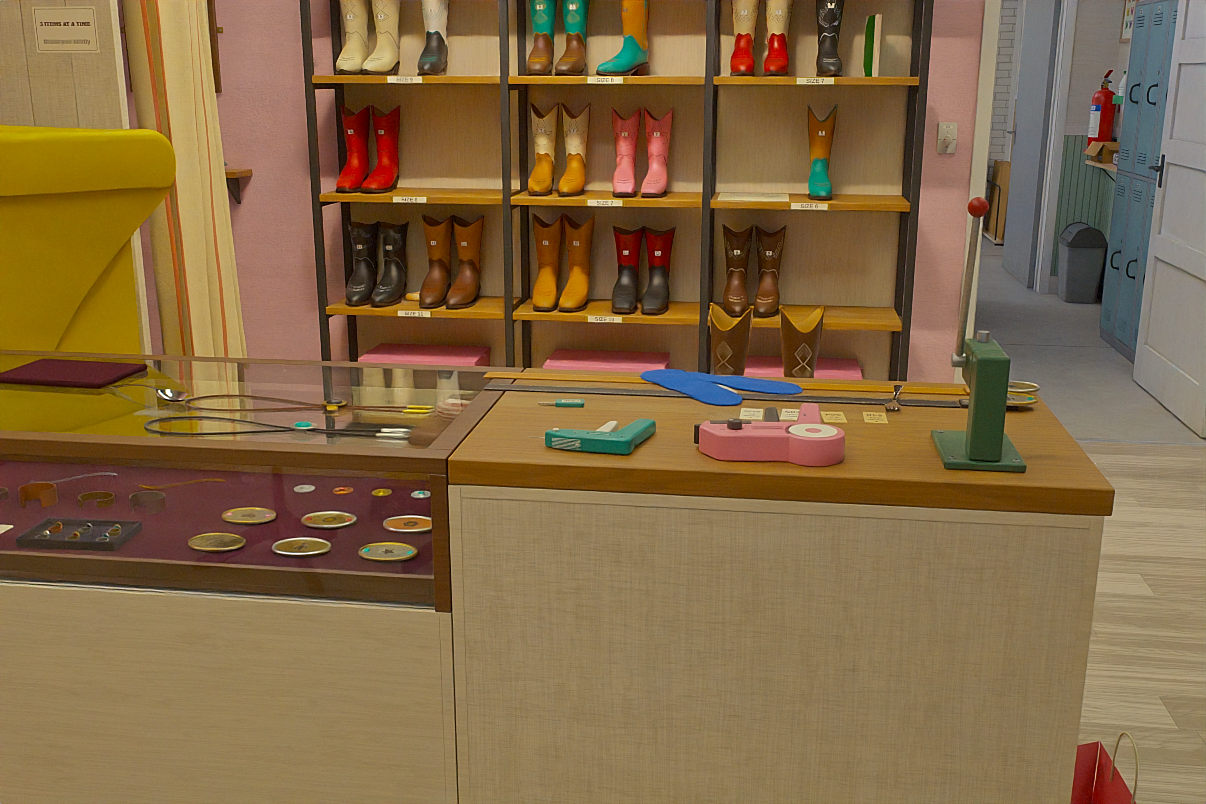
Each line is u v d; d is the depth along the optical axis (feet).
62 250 8.911
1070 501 5.266
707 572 5.591
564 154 15.752
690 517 5.532
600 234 15.964
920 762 5.696
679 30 15.147
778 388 6.820
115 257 9.368
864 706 5.660
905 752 5.693
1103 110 25.003
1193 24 17.160
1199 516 13.288
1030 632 5.452
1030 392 6.654
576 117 15.077
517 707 5.916
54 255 8.862
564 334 16.392
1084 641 5.425
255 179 16.444
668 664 5.742
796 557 5.512
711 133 14.325
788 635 5.618
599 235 15.969
